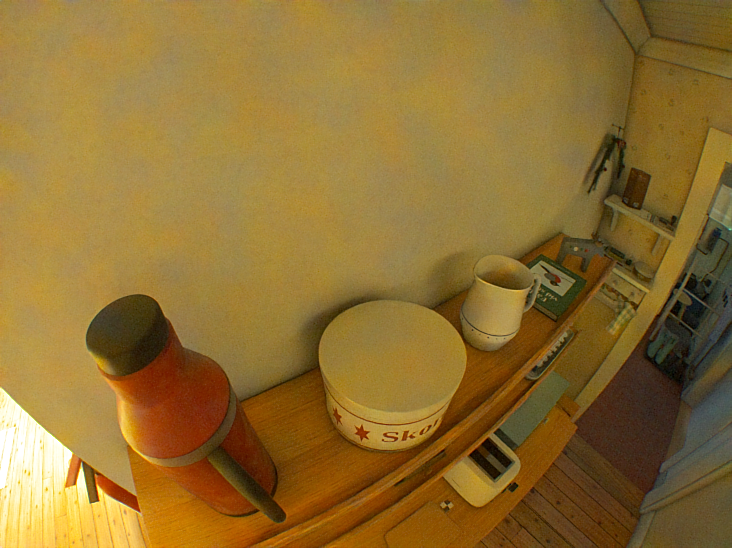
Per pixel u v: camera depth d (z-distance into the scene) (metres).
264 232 0.314
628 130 0.914
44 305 0.199
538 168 0.575
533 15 0.346
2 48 0.088
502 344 0.466
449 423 0.387
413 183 0.396
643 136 0.860
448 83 0.340
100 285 0.232
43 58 0.113
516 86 0.411
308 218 0.336
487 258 0.477
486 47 0.338
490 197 0.516
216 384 0.209
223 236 0.290
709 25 0.333
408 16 0.262
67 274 0.206
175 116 0.207
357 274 0.422
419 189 0.407
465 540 0.719
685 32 0.436
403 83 0.309
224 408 0.203
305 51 0.236
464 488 0.817
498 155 0.471
